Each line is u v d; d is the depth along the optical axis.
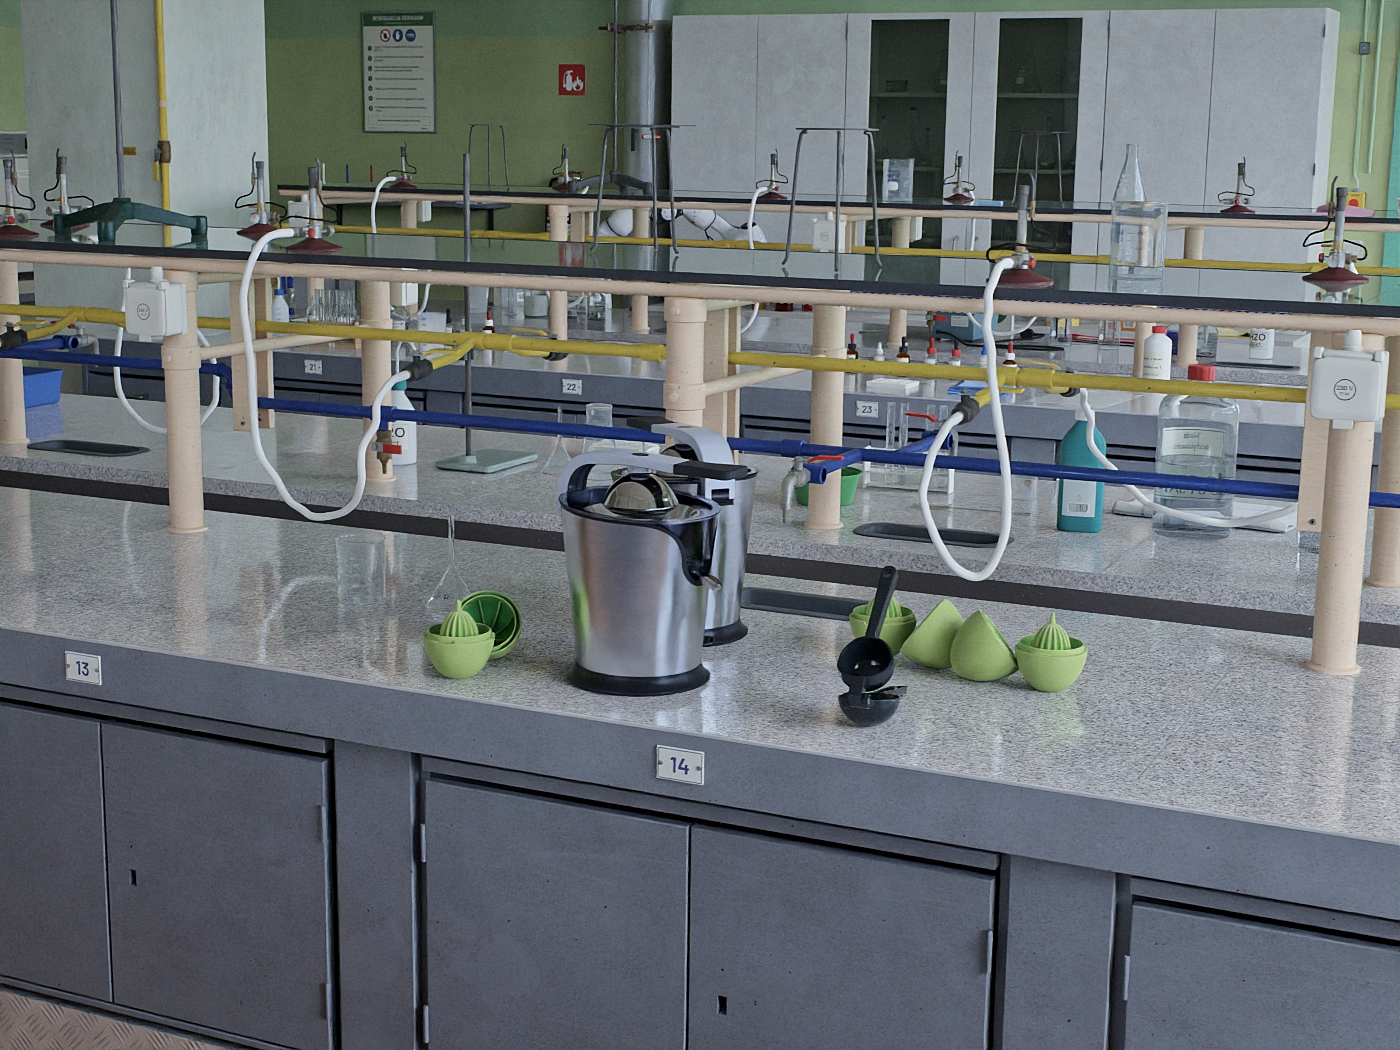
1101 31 8.377
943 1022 2.266
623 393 5.634
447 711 2.457
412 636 2.729
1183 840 2.082
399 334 3.503
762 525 3.529
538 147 10.028
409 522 3.738
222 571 3.108
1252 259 8.271
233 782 2.658
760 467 4.134
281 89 10.633
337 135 10.530
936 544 2.778
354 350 6.164
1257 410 5.099
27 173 9.105
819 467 2.978
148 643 2.674
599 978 2.458
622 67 9.753
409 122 10.312
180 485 3.386
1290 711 2.432
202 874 2.709
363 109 10.434
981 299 2.742
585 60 9.833
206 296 7.169
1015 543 3.404
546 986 2.495
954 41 8.654
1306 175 8.122
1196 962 2.124
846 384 5.506
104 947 2.812
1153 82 8.321
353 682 2.512
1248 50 8.136
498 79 10.059
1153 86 8.323
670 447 2.717
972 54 8.629
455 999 2.560
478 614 2.627
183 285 3.296
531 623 2.810
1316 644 2.618
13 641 2.752
